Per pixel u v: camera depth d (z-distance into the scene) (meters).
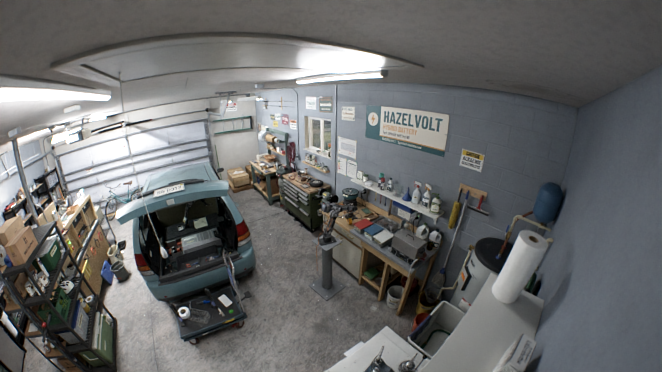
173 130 5.150
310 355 2.009
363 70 1.356
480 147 1.832
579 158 0.788
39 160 2.445
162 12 0.262
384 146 2.848
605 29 0.107
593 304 0.212
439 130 2.152
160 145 5.022
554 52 0.320
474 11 0.290
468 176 2.007
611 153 0.333
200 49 0.563
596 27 0.122
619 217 0.225
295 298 2.788
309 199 3.875
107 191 4.284
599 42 0.151
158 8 0.241
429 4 0.312
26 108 0.302
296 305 2.676
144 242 2.221
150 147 4.849
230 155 6.523
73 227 1.793
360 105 3.004
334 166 3.863
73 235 1.792
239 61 0.886
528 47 0.370
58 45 0.154
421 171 2.476
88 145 3.583
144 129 4.640
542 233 1.343
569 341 0.229
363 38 0.623
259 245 3.852
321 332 2.301
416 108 2.313
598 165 0.450
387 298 2.651
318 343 2.159
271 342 2.132
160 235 3.384
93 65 0.343
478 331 0.550
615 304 0.132
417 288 2.891
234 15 0.372
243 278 3.070
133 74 0.640
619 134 0.275
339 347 2.111
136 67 0.552
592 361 0.110
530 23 0.245
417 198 2.471
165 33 0.370
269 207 5.205
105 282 2.369
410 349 1.291
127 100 1.676
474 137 1.859
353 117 3.176
